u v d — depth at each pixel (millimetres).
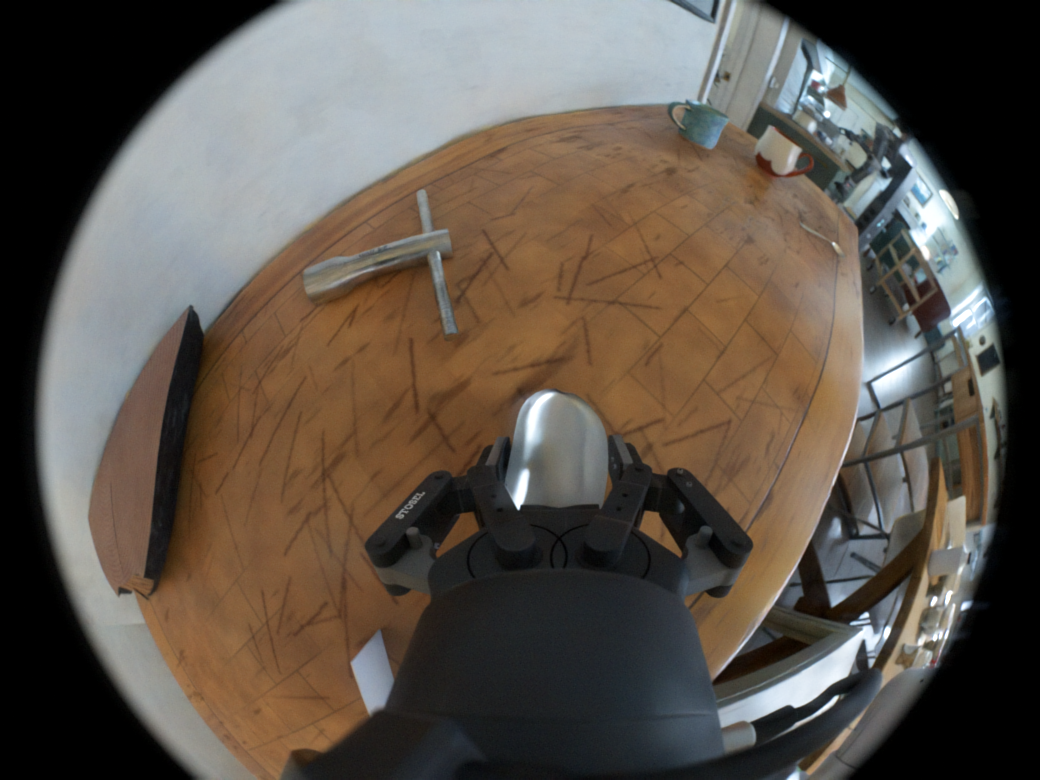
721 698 184
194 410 203
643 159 290
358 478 190
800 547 172
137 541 104
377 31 85
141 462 129
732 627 158
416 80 189
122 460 119
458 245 243
